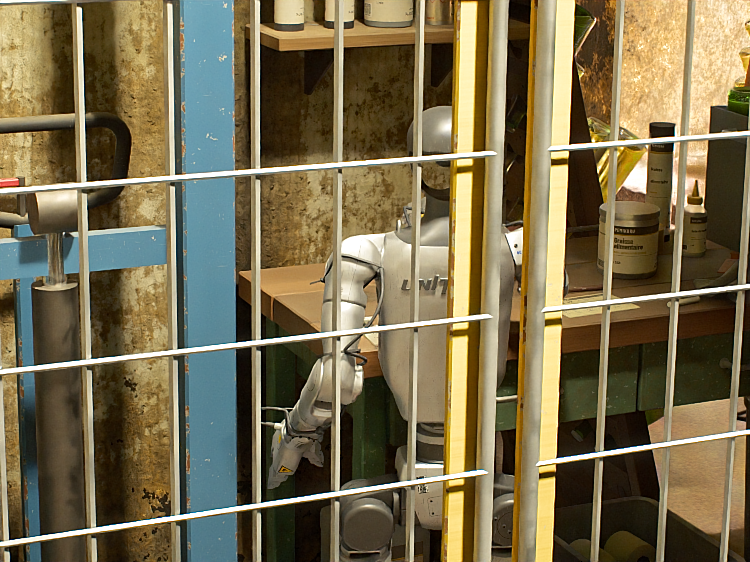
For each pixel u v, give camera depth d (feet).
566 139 3.924
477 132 3.837
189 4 9.889
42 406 10.270
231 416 10.576
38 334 10.169
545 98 3.836
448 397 3.969
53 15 10.956
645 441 13.763
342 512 9.959
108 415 11.710
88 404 3.615
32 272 10.078
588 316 10.905
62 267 10.131
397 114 11.995
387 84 11.911
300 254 11.969
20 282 10.779
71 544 10.478
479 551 4.048
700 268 11.968
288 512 12.008
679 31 28.048
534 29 3.835
